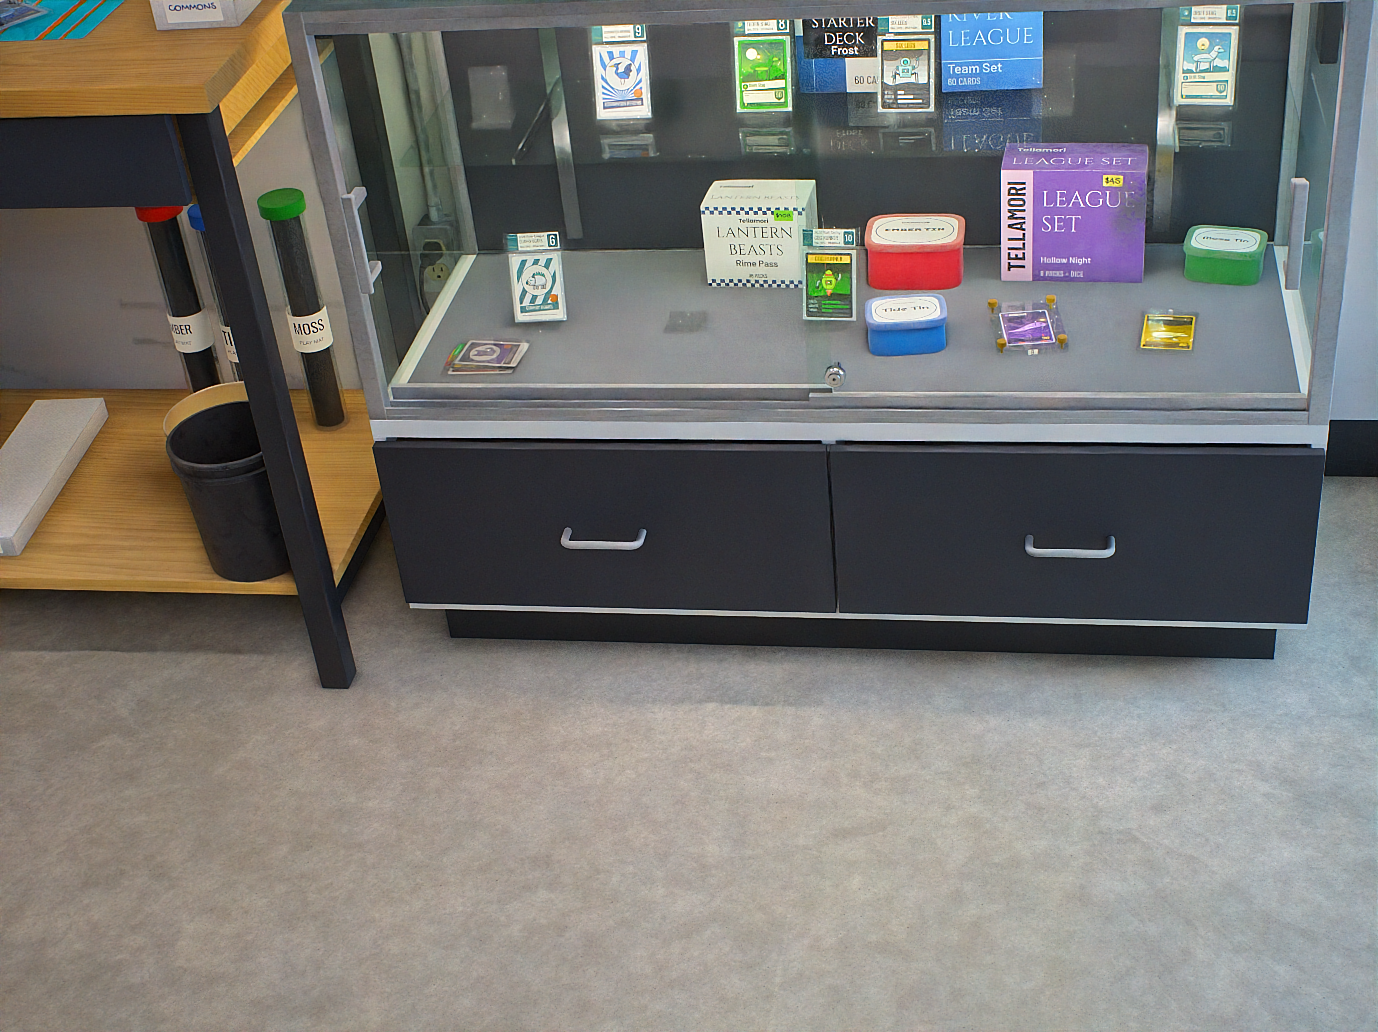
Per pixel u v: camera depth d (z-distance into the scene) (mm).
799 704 2578
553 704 2625
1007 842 2330
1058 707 2525
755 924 2257
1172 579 2435
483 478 2516
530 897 2327
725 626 2679
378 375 2474
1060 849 2312
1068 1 2058
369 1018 2192
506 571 2598
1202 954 2157
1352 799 2336
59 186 2281
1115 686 2549
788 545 2499
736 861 2345
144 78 2192
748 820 2402
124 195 2274
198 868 2422
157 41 2293
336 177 2320
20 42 2335
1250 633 2546
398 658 2742
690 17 2135
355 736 2607
